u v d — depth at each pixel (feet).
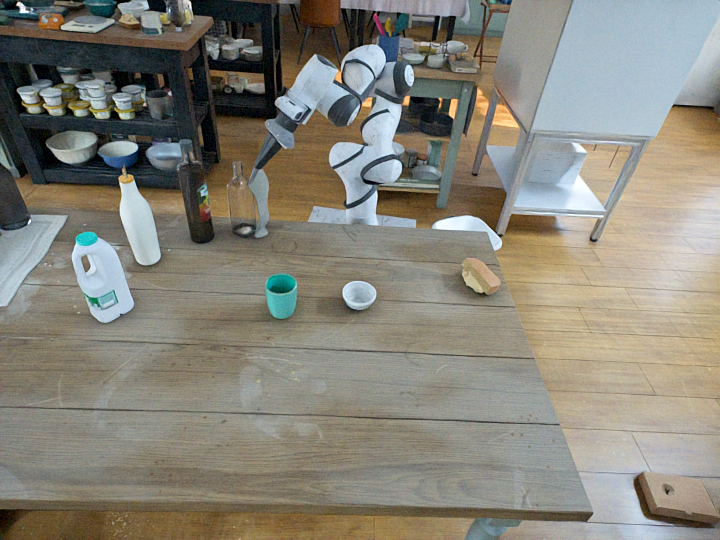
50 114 9.071
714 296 8.661
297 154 11.866
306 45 19.411
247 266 4.402
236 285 4.191
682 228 10.405
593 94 7.737
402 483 2.918
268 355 3.610
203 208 4.378
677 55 7.368
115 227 4.722
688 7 6.945
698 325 8.032
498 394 3.484
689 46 7.287
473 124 14.188
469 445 3.149
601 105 7.856
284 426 3.159
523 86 8.499
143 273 4.228
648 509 5.547
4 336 3.583
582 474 5.812
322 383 3.446
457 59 8.675
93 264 3.575
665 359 7.378
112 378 3.358
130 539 4.916
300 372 3.508
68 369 3.393
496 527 3.569
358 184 5.322
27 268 4.167
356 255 4.649
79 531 4.946
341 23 22.710
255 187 4.472
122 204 3.895
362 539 5.060
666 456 6.091
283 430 3.136
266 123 4.414
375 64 4.957
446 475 2.978
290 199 10.205
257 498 2.789
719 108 16.248
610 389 6.847
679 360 7.384
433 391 3.462
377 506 2.811
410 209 10.238
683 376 7.140
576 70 7.489
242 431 3.110
